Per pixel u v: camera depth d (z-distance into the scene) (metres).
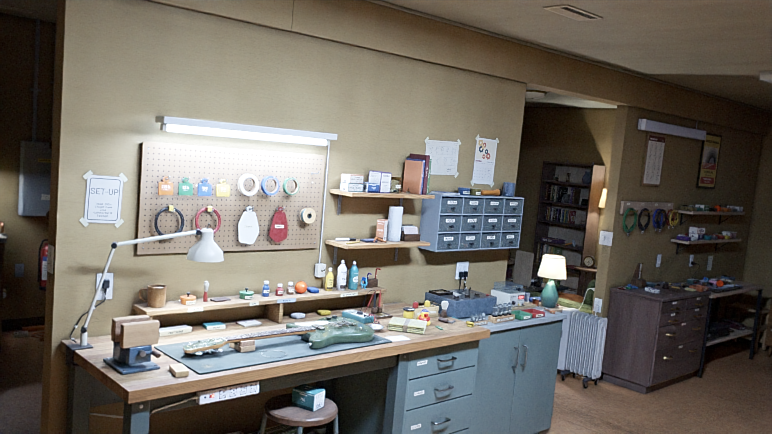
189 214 3.276
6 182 5.851
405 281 4.341
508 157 4.863
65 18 2.820
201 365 2.793
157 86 3.112
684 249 6.939
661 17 3.639
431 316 4.003
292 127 3.623
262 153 3.497
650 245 6.448
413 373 3.530
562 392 5.712
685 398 5.850
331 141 3.806
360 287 4.010
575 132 9.636
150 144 3.104
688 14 3.519
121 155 3.046
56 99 2.901
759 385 6.423
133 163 3.086
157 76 3.106
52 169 2.942
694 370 6.352
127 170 3.073
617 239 6.028
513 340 4.272
